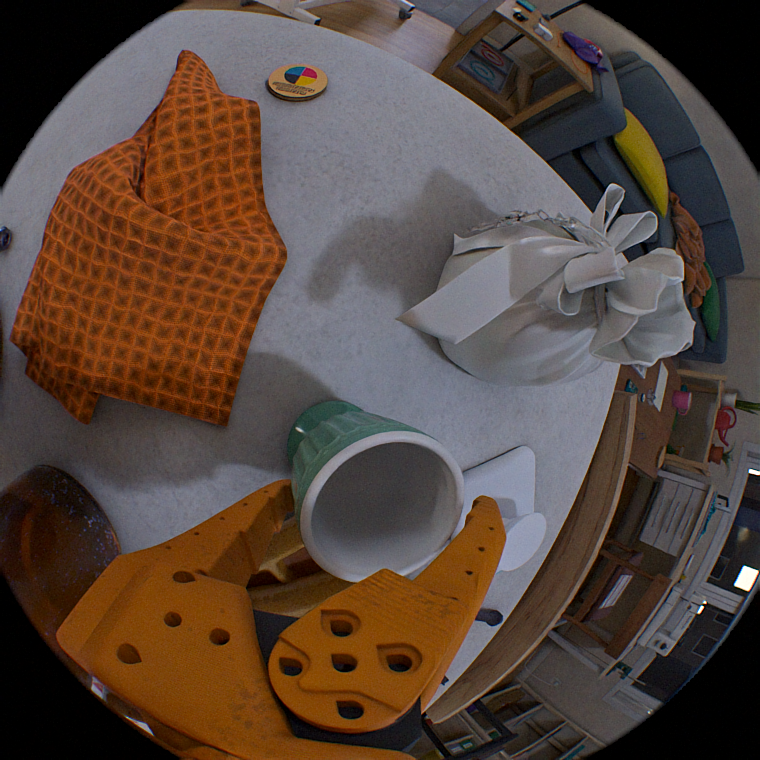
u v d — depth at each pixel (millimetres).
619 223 93
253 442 131
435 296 91
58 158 64
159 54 71
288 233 126
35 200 64
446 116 145
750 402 970
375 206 138
